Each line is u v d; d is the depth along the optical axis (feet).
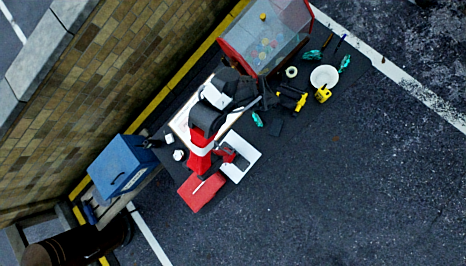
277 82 3.243
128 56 5.097
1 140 4.514
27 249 4.834
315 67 3.072
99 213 5.517
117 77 5.364
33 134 4.952
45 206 7.386
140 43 5.045
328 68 2.926
